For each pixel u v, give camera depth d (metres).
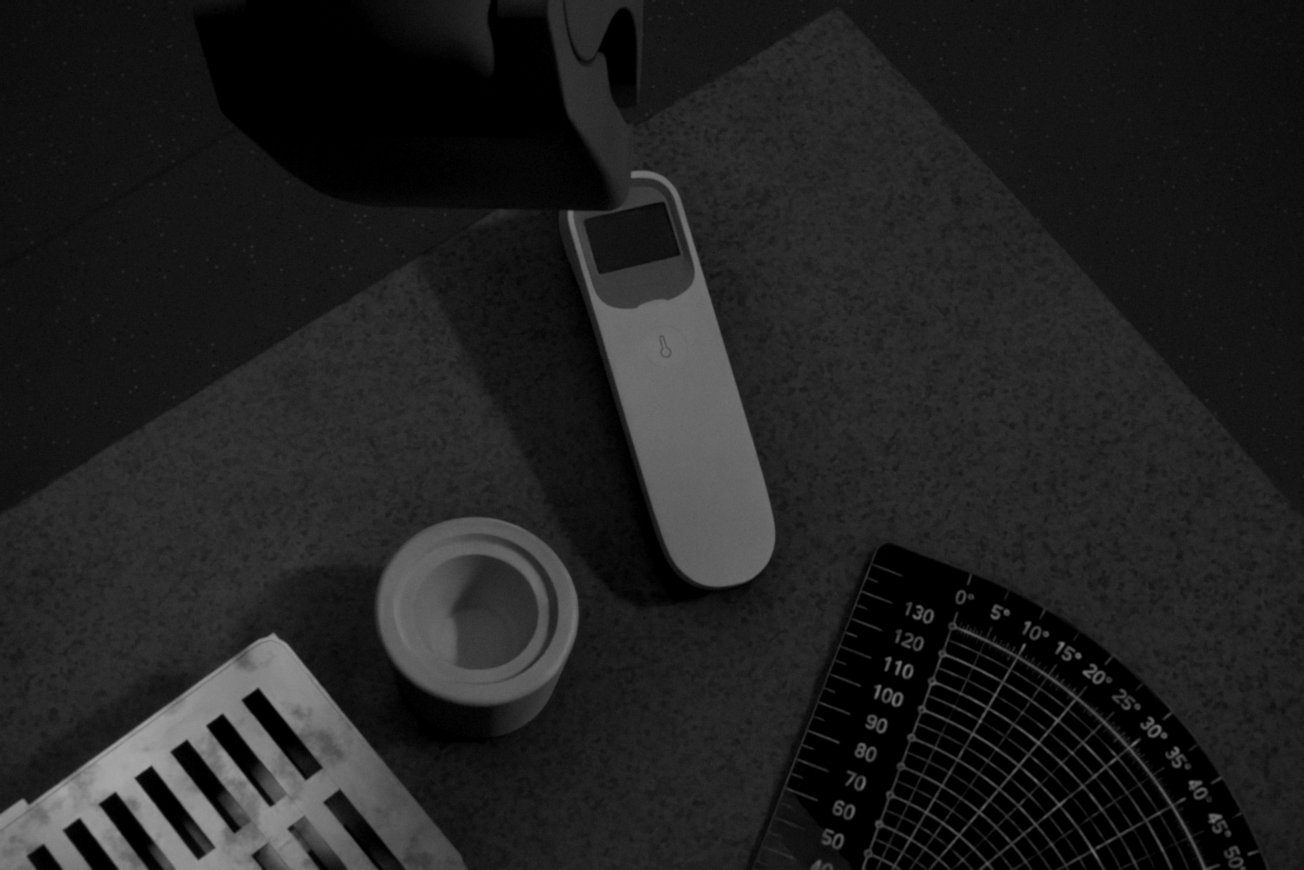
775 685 0.776
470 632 0.758
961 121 1.985
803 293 0.840
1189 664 0.788
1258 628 0.795
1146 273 1.933
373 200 0.622
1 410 1.816
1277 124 2.006
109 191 1.905
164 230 1.893
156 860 0.738
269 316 1.865
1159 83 2.016
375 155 0.585
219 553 0.784
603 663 0.776
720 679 0.776
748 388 0.822
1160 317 1.916
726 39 2.005
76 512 0.787
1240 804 0.768
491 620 0.760
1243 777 0.772
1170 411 0.829
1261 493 0.817
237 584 0.779
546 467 0.805
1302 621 0.797
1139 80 2.015
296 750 0.755
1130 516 0.810
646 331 0.787
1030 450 0.819
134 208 1.900
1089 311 0.844
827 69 0.881
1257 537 0.810
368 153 0.584
